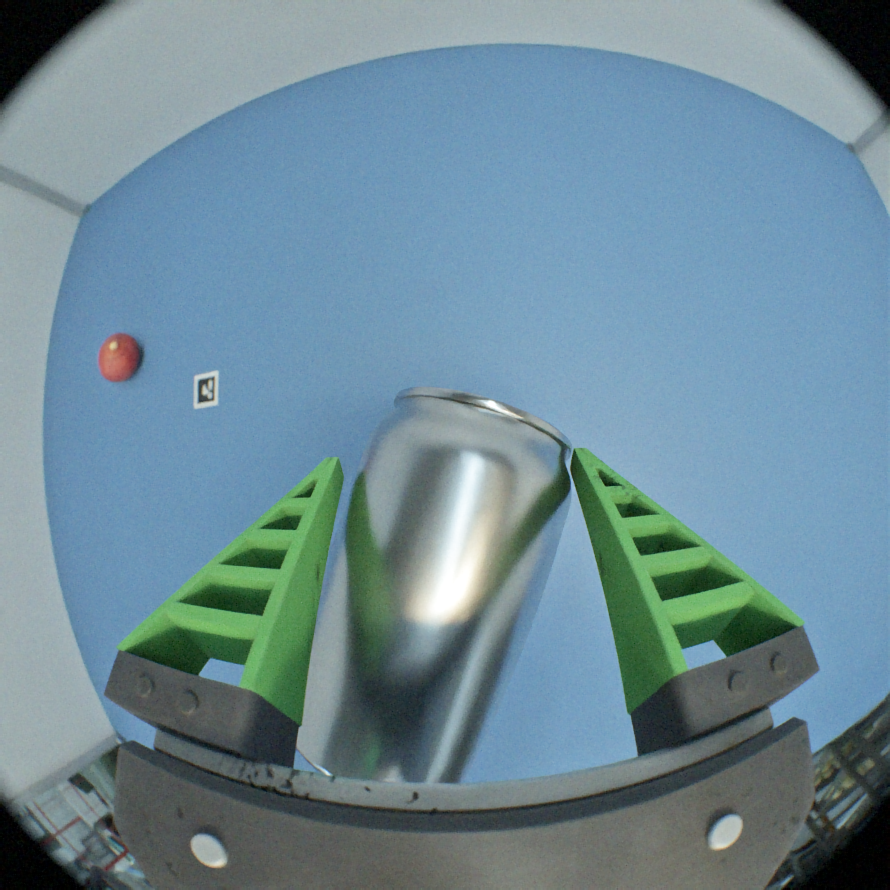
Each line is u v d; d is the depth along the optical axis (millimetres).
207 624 63
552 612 368
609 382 359
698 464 346
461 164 375
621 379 357
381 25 308
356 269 392
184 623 65
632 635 68
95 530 463
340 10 258
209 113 412
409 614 87
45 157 248
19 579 379
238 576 74
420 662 85
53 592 469
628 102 340
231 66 316
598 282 358
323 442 398
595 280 359
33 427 467
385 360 388
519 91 362
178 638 66
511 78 363
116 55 145
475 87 370
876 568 290
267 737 51
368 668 85
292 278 403
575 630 365
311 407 400
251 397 410
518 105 363
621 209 351
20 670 298
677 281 345
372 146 390
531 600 99
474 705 89
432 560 89
